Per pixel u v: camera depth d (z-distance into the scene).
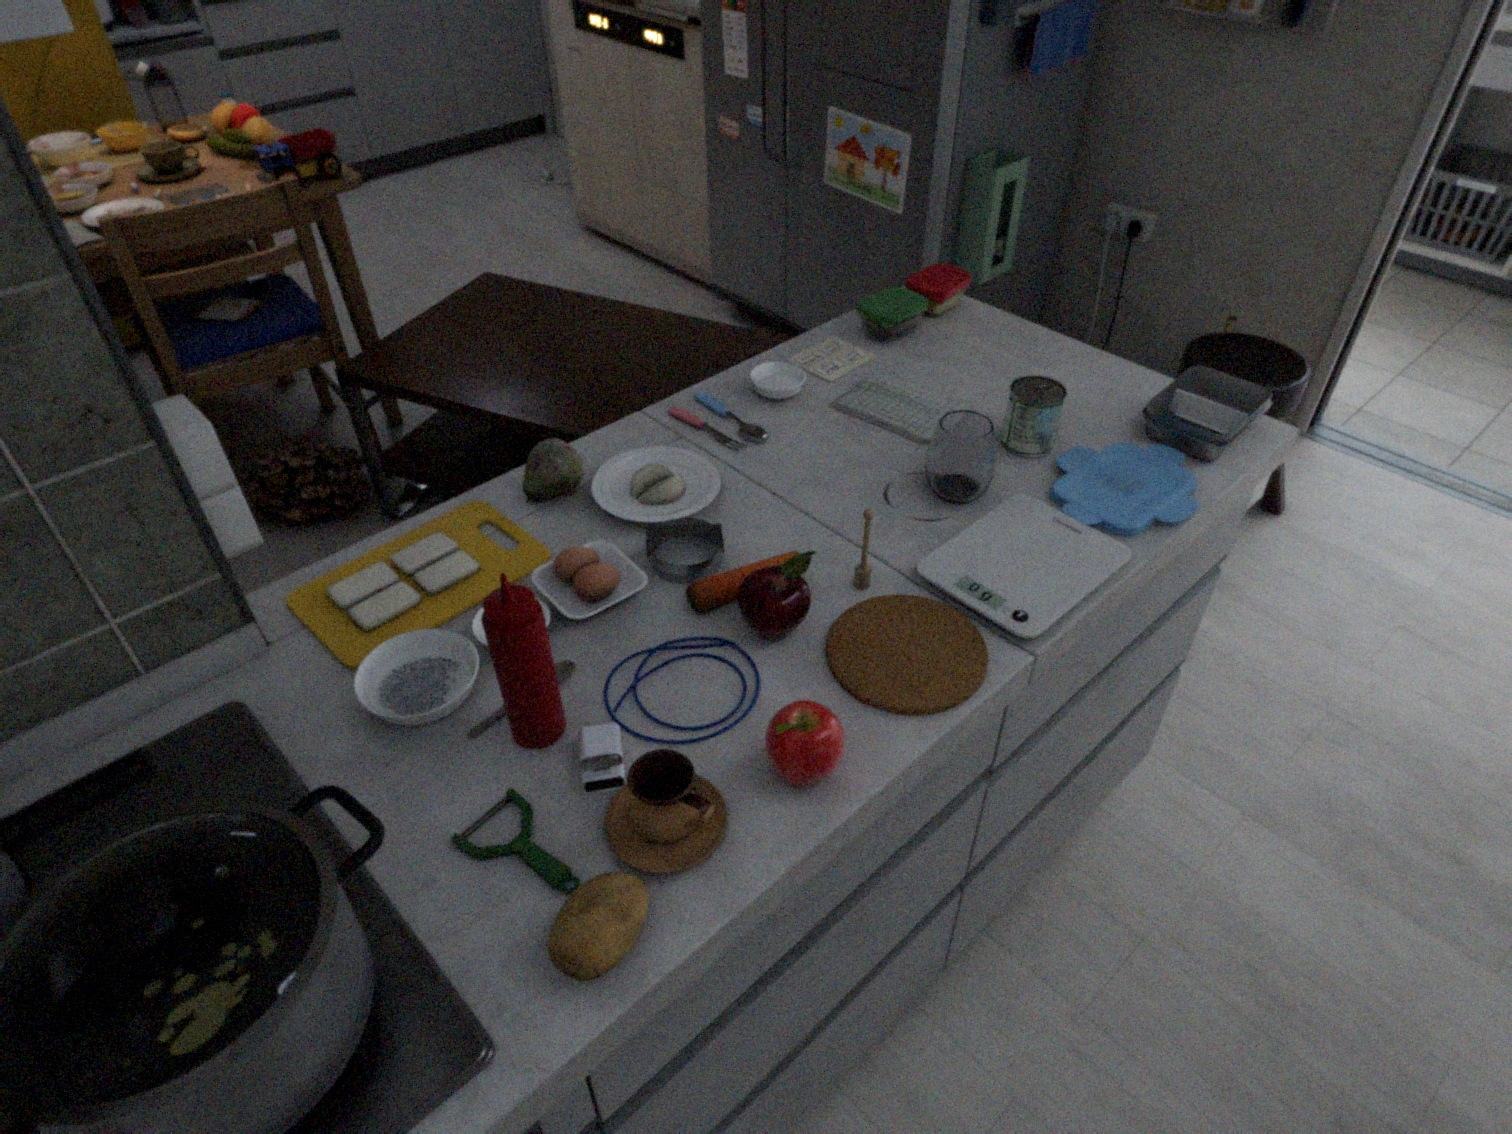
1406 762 2.034
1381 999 1.665
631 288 3.706
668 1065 0.959
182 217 2.155
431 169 4.661
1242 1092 1.555
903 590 1.158
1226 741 2.076
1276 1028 1.629
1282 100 2.583
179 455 0.944
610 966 0.784
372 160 4.564
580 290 3.695
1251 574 2.473
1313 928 1.761
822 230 2.958
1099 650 1.313
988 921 1.628
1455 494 2.714
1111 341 3.262
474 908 0.855
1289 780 2.001
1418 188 2.548
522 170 4.649
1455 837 1.901
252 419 3.033
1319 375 2.818
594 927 0.783
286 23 3.998
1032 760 1.344
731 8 2.819
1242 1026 1.631
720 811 0.914
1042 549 1.185
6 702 0.932
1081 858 1.867
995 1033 1.623
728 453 1.373
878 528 1.246
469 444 2.637
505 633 0.878
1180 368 2.559
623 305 2.629
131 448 0.900
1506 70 3.284
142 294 2.211
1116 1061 1.590
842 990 1.242
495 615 0.875
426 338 2.496
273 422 3.020
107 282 2.747
